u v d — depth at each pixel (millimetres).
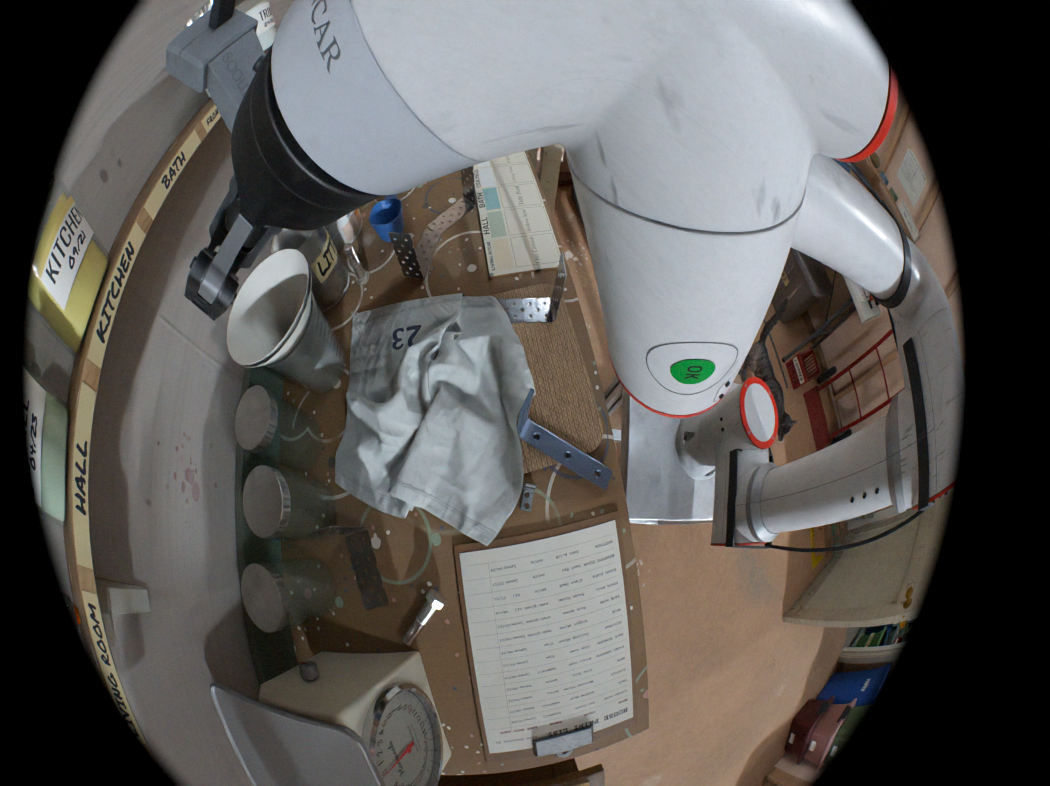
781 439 976
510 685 289
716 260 53
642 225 59
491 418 413
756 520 303
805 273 1063
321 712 144
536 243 524
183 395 227
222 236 103
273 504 254
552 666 297
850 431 906
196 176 224
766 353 1081
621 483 385
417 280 508
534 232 534
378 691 206
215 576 213
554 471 395
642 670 284
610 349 140
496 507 376
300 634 305
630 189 55
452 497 380
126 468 115
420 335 462
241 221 89
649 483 560
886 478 80
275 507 253
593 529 361
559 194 1737
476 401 423
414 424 390
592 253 96
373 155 60
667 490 552
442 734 251
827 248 102
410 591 342
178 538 172
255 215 85
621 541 354
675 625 909
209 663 137
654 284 71
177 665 86
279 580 234
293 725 108
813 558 858
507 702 279
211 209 271
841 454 166
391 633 319
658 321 82
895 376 520
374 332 471
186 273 233
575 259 1545
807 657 590
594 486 385
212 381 286
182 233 217
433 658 308
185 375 233
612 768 649
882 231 57
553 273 506
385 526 372
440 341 413
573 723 259
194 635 137
